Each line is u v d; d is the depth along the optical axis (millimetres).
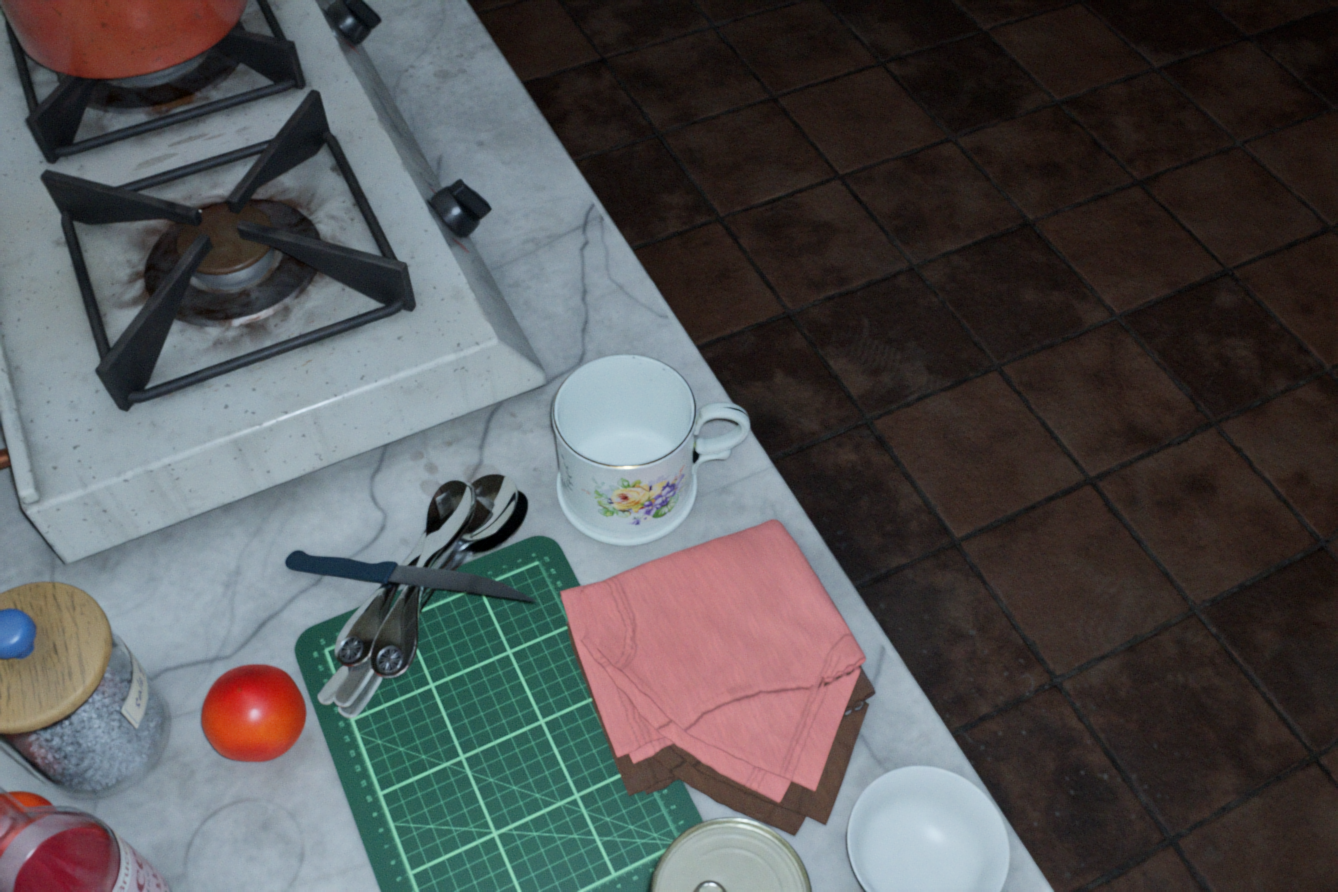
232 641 756
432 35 1100
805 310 2091
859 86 2430
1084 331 2078
